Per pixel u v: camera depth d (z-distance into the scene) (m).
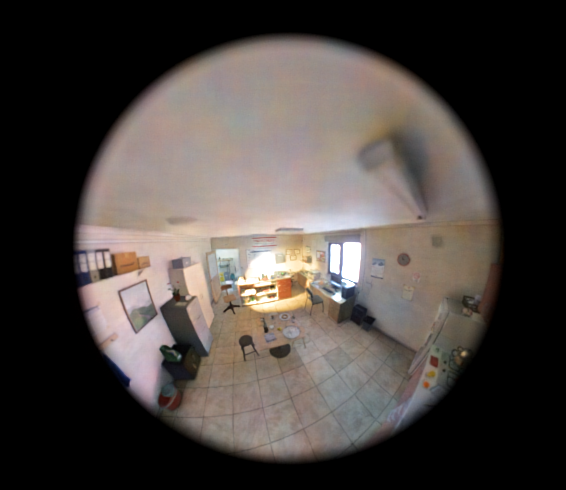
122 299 0.412
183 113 0.073
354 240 2.542
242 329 2.249
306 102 0.105
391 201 0.557
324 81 0.061
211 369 1.037
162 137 0.093
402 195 0.364
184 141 0.134
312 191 0.560
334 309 2.476
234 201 0.631
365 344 1.519
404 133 0.108
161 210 0.466
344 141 0.197
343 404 0.571
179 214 0.645
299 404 0.668
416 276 1.188
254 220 1.360
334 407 0.560
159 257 1.186
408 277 1.333
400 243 1.496
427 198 0.362
